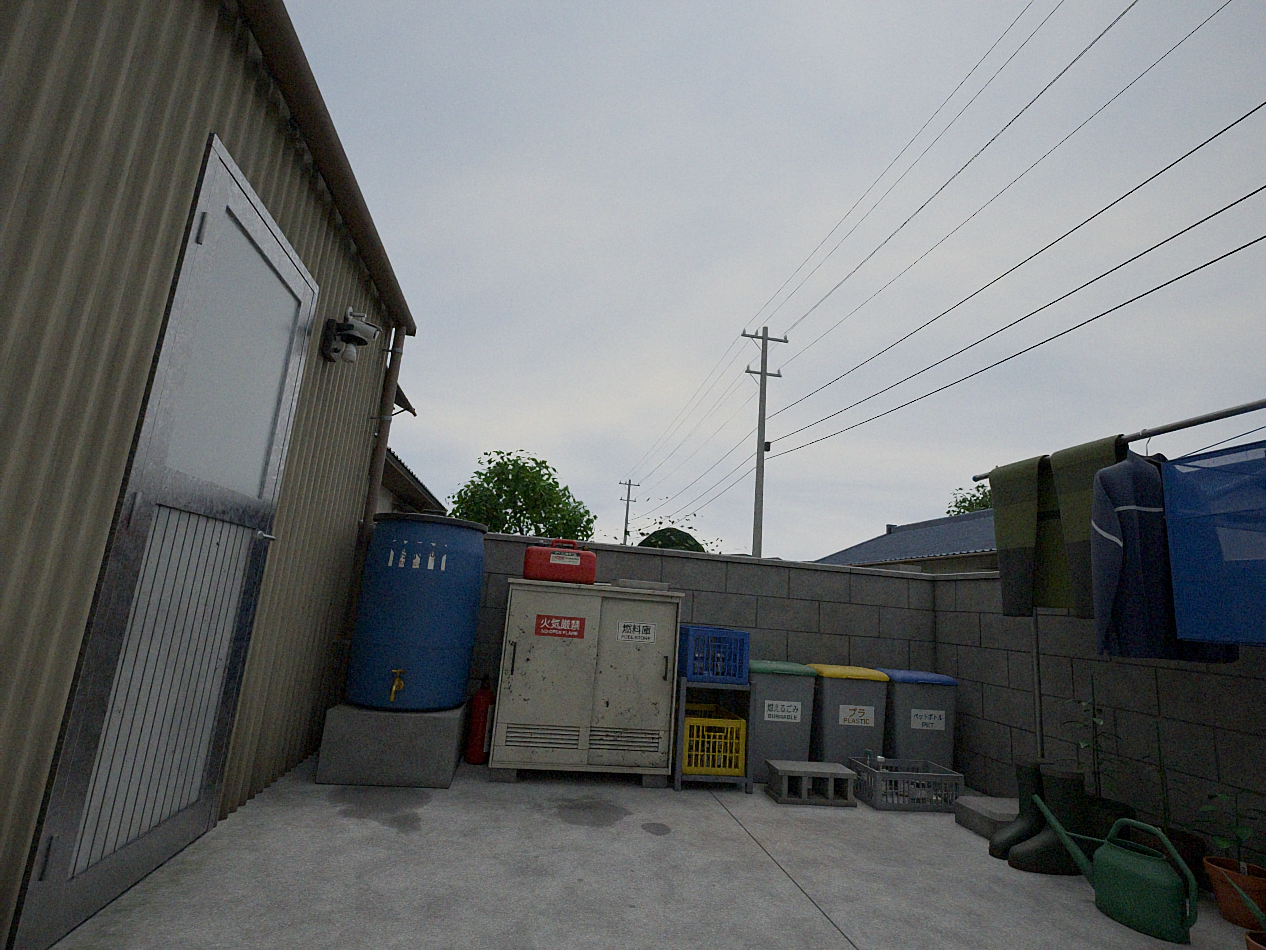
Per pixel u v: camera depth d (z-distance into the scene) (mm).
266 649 2363
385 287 3089
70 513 1315
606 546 3633
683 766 2995
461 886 1824
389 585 2849
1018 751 3148
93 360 1318
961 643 3640
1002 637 3336
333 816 2284
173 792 1837
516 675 2935
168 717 1766
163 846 1795
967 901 1999
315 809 2339
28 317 1156
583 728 2940
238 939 1471
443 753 2727
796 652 3714
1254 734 2160
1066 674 2922
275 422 2243
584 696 2968
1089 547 2407
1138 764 2542
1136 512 2155
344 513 3147
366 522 3283
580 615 3036
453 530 2985
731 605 3704
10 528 1164
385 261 2900
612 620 3076
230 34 1675
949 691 3427
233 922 1541
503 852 2088
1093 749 2554
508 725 2892
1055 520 2685
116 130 1325
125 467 1468
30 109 1097
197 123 1600
